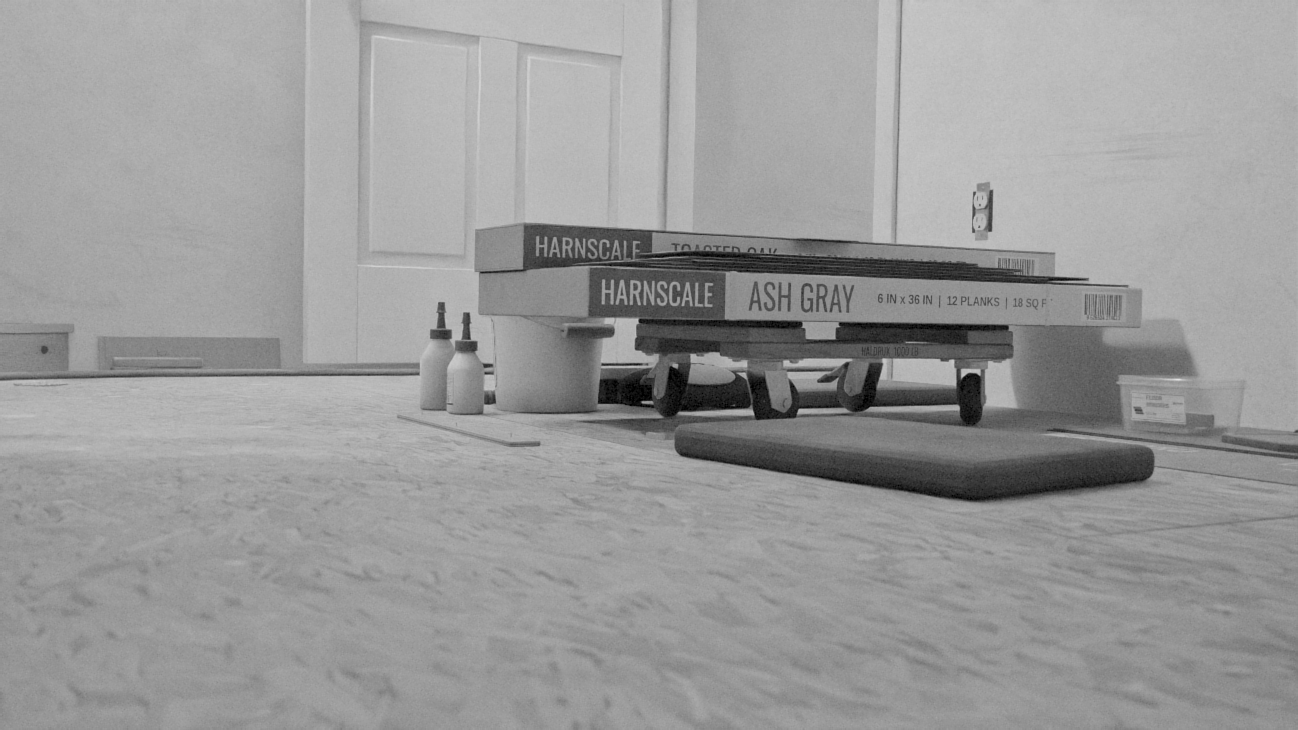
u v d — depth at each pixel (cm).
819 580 72.5
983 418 197.6
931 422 187.8
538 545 81.8
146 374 266.0
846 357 168.0
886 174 251.4
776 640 58.8
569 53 319.5
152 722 45.5
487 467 122.6
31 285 273.7
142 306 284.8
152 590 66.7
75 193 277.2
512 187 312.0
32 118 272.5
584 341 191.4
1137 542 87.3
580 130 321.4
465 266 307.4
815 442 119.6
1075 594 70.1
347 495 102.2
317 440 144.8
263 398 210.9
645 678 52.2
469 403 184.6
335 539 82.5
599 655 55.6
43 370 270.2
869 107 381.9
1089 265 208.8
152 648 55.4
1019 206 222.3
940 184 239.8
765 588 70.1
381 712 47.1
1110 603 68.0
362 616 61.9
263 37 295.1
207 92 289.6
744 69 359.7
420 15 298.0
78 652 54.5
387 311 296.8
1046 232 216.9
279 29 296.8
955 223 236.3
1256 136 182.3
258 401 203.9
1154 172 197.6
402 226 298.2
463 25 303.6
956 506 102.7
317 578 70.4
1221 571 77.5
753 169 362.6
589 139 322.8
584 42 320.6
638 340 185.7
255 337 296.5
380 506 96.8
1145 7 199.0
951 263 173.9
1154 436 164.5
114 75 280.0
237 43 292.4
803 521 93.6
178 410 183.1
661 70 337.0
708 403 202.9
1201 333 190.3
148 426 157.8
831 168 376.0
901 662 55.4
